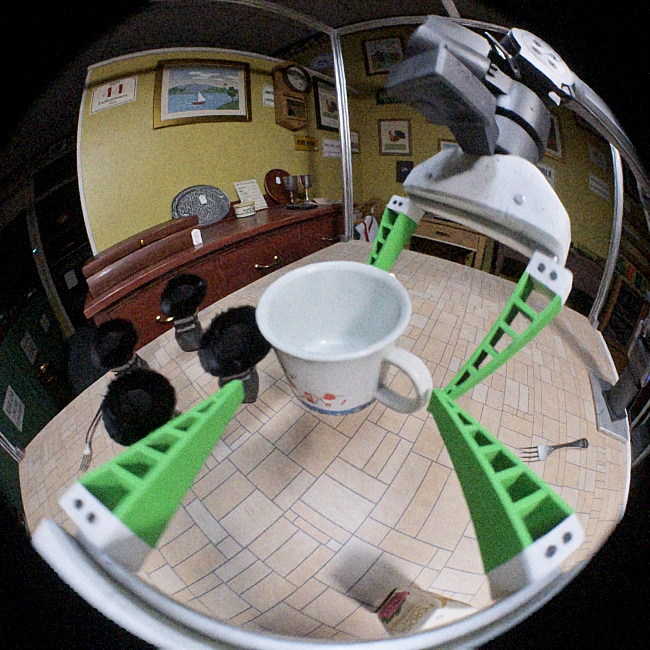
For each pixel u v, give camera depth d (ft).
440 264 2.075
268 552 0.426
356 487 0.616
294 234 2.735
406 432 0.766
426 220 4.119
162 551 0.338
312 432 0.810
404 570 0.334
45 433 0.524
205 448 0.225
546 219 0.177
